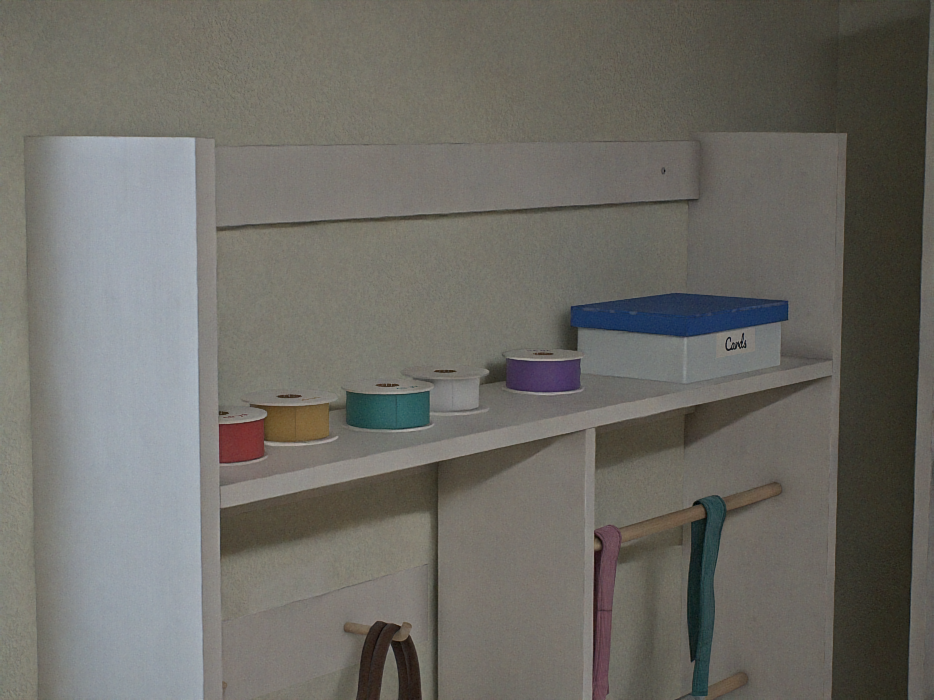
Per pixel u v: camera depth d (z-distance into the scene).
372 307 1.800
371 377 1.807
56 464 1.474
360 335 1.790
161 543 1.402
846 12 2.477
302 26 1.695
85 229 1.424
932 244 2.115
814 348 2.138
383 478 1.808
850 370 2.522
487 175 1.898
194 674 1.392
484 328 1.940
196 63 1.598
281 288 1.701
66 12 1.486
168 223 1.364
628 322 1.954
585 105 2.049
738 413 2.210
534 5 1.963
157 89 1.566
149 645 1.422
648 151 2.125
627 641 2.200
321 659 1.778
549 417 1.707
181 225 1.355
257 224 1.670
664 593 2.256
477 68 1.897
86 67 1.506
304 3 1.695
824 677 2.170
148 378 1.394
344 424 1.652
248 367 1.676
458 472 1.855
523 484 1.804
